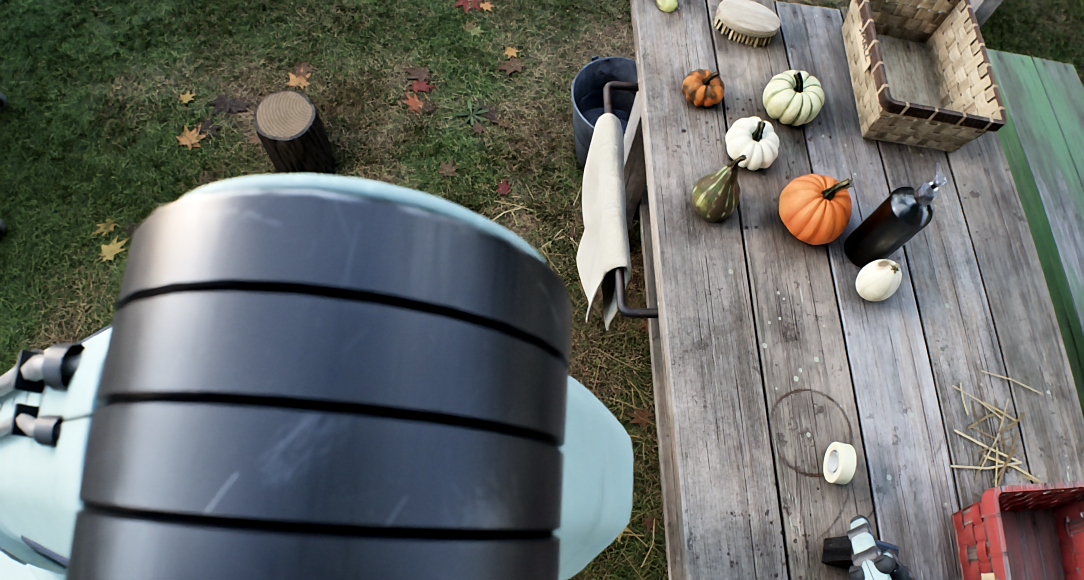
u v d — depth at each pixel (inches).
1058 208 65.20
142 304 4.24
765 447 34.69
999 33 98.65
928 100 45.41
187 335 3.99
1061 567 34.47
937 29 46.22
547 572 5.02
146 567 3.61
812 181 37.47
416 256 4.39
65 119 70.03
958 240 41.54
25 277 63.06
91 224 66.40
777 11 46.67
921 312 39.16
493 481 4.46
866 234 37.31
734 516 33.16
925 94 45.58
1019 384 38.43
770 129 40.17
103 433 4.08
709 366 35.86
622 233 41.85
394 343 4.18
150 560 3.61
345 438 3.92
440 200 4.83
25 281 63.00
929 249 40.90
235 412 3.83
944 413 36.97
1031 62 73.04
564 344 5.69
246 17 78.61
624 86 46.60
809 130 42.85
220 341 3.94
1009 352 39.12
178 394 3.93
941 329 38.93
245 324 3.97
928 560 33.77
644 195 65.29
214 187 4.59
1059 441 37.48
